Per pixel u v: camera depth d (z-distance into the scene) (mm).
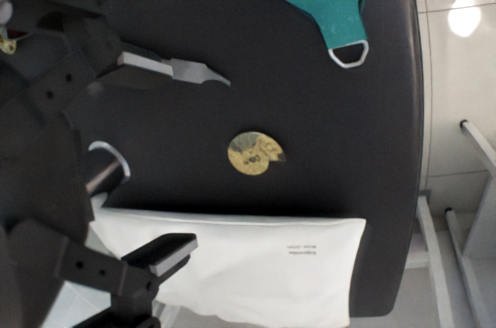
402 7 184
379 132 265
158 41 270
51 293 58
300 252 316
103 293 703
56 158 67
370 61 224
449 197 883
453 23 540
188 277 422
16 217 52
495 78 576
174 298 510
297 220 328
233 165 338
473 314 577
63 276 58
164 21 254
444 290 592
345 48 224
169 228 387
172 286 475
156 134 358
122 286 83
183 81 295
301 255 317
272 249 334
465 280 662
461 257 720
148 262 105
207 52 265
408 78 221
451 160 791
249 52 254
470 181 808
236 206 403
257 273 344
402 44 204
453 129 724
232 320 481
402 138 261
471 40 546
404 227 337
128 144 388
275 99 278
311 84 257
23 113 50
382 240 364
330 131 283
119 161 405
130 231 416
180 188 415
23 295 50
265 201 378
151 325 92
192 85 295
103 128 382
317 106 269
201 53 268
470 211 885
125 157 408
